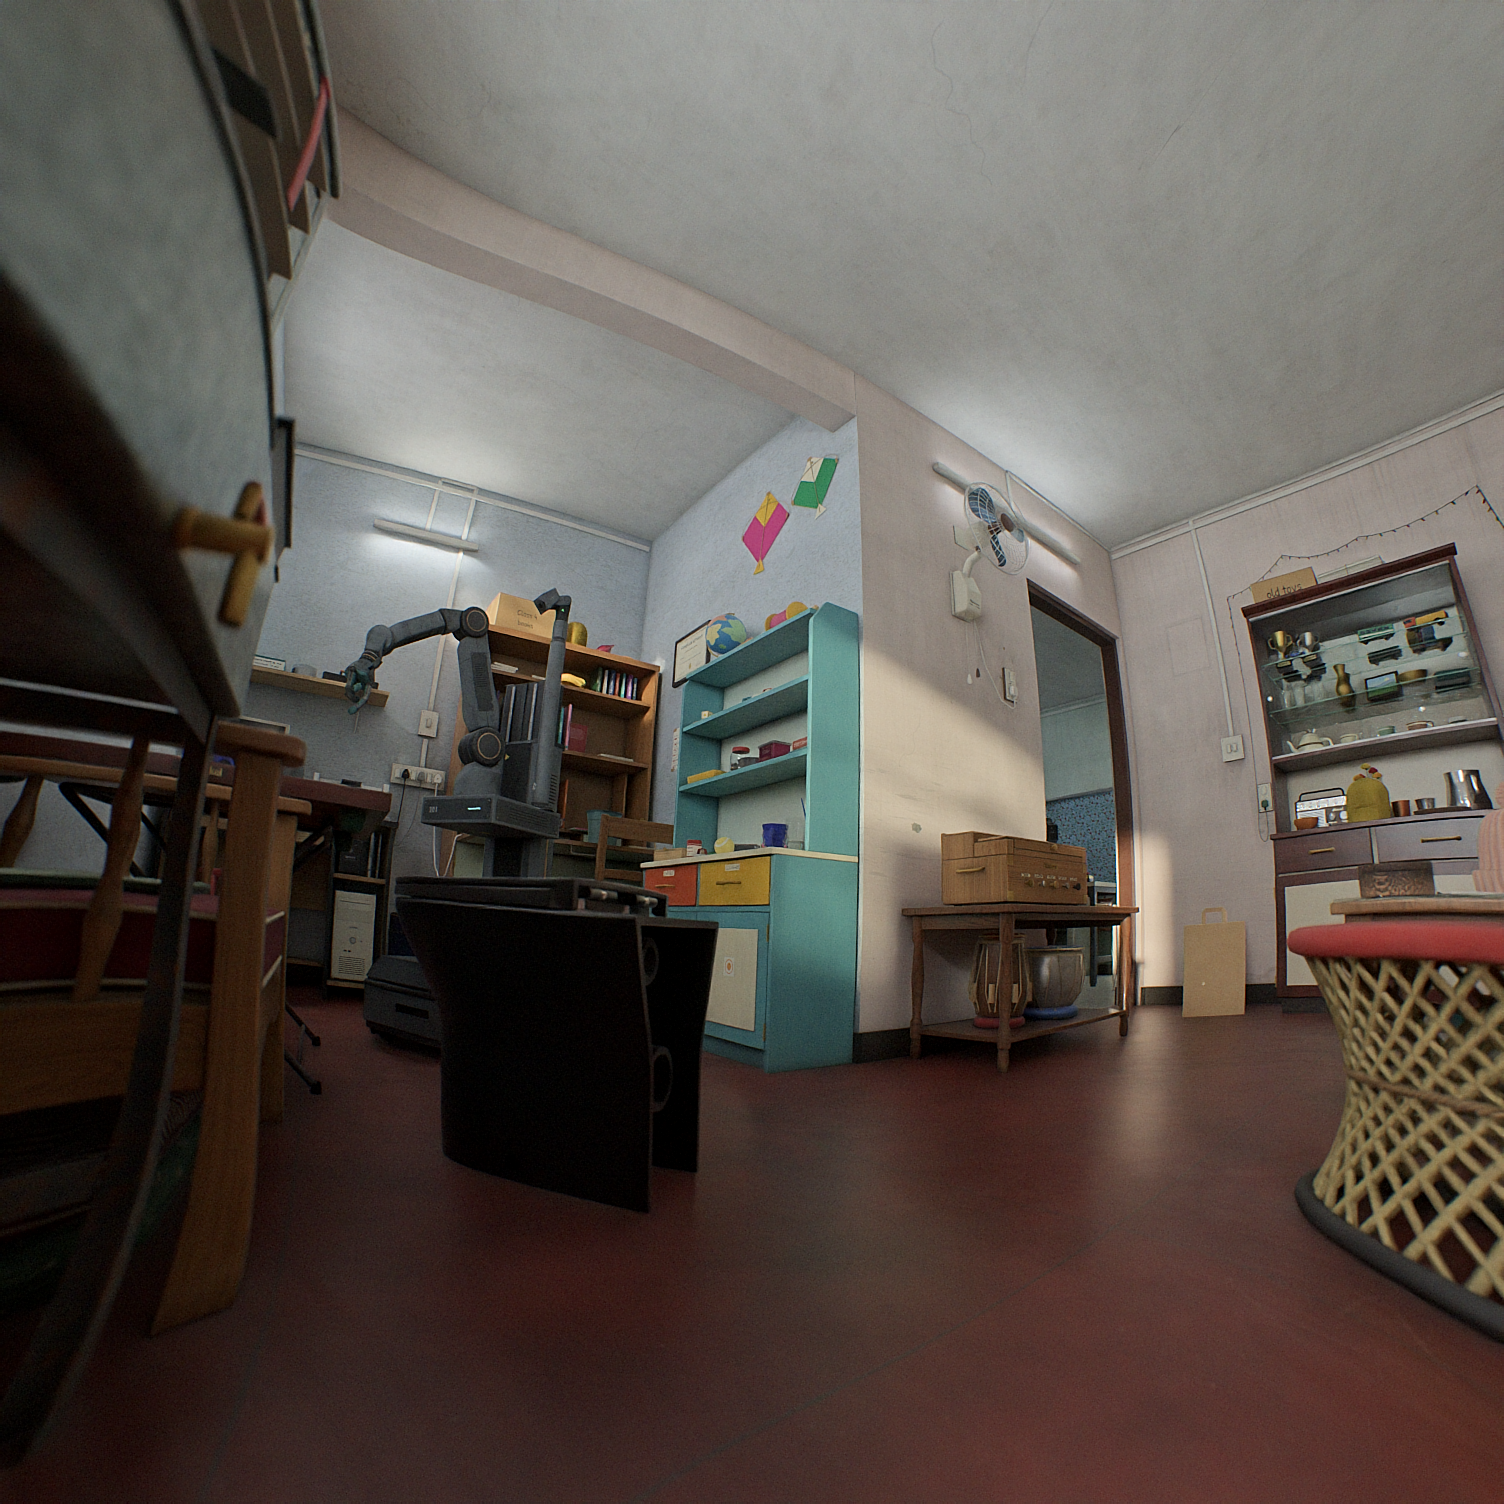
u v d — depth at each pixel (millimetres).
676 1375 463
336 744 2941
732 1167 1072
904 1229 800
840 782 2252
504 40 1418
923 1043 2255
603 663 3602
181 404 224
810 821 2153
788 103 1532
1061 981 2232
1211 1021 2408
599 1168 875
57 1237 506
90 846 1509
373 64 1475
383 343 2387
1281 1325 510
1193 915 3158
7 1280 489
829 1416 418
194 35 197
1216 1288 560
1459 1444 431
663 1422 406
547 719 2125
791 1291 630
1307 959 765
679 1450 382
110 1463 380
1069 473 3234
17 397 173
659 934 1204
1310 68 1449
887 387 2785
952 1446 389
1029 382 2633
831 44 1404
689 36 1399
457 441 3129
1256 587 2835
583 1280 621
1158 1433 403
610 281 2031
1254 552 3070
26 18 146
